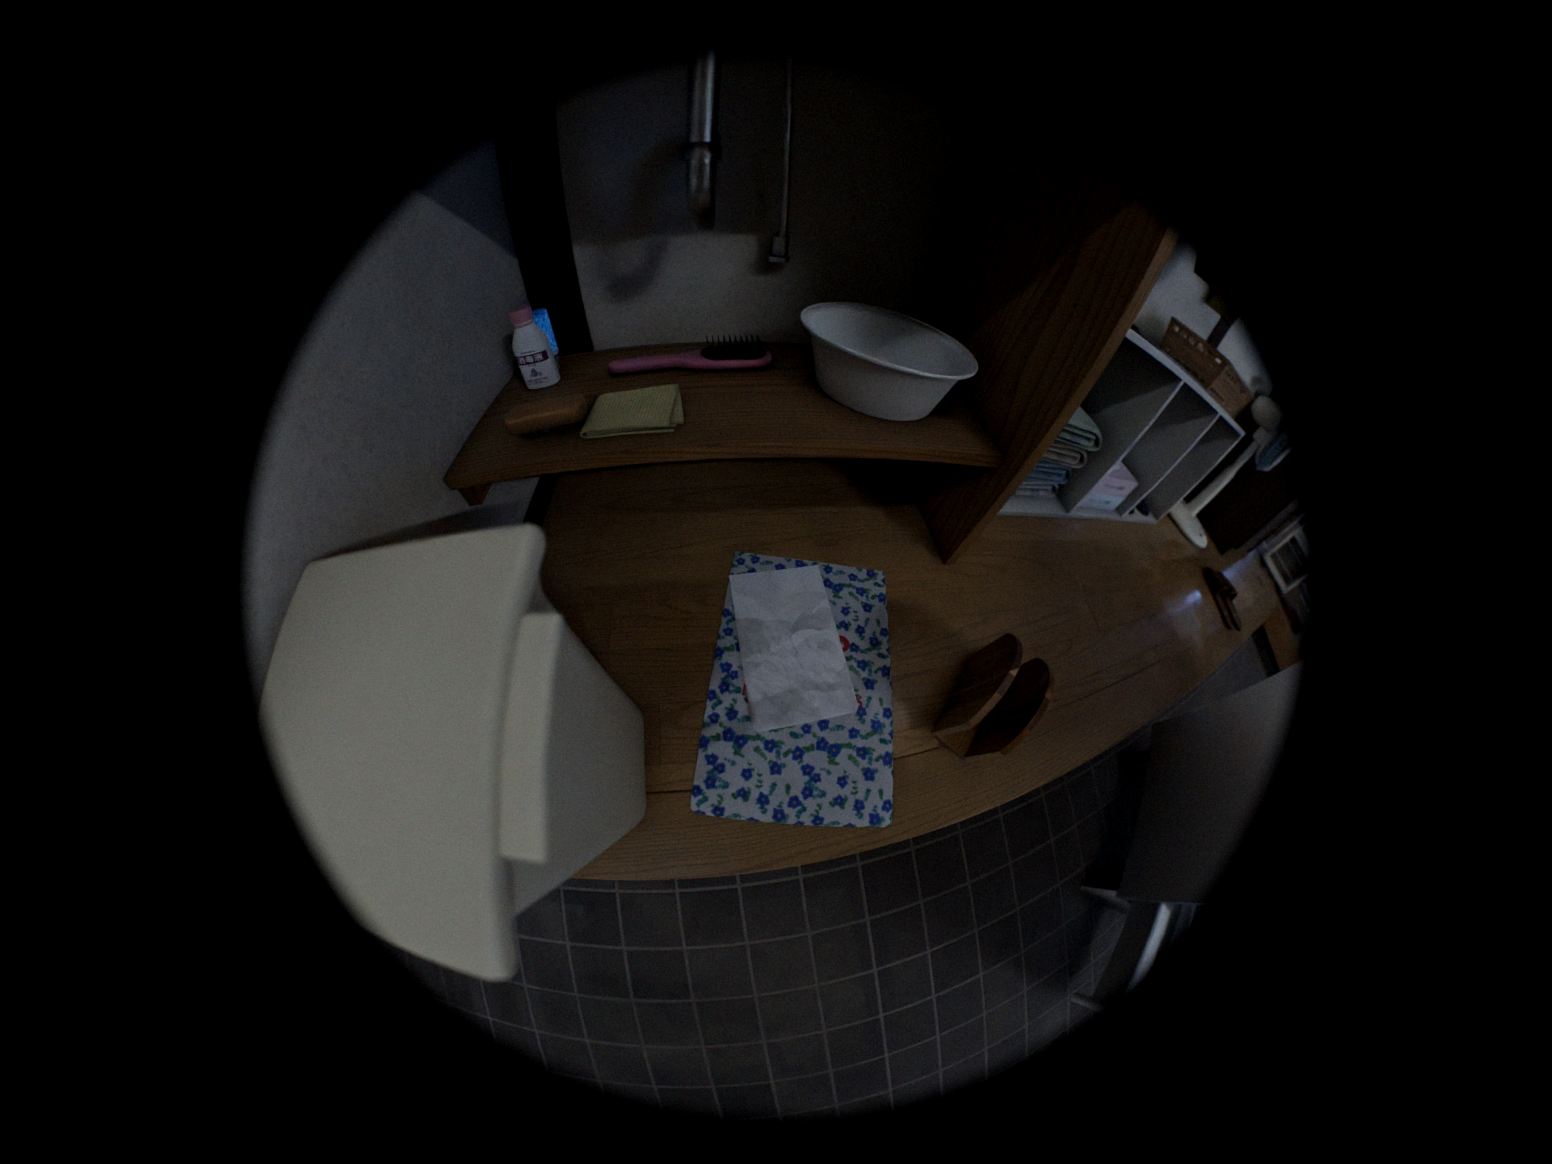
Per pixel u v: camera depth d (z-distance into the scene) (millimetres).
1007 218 260
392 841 67
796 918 474
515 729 106
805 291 498
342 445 149
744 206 361
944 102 194
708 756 382
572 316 457
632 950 409
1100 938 393
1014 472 383
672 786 360
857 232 408
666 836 330
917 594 530
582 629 447
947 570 562
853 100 213
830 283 487
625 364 393
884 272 470
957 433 404
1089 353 236
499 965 57
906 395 351
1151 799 456
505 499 426
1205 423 414
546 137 193
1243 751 279
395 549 130
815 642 469
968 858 537
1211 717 403
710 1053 304
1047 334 280
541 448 319
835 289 497
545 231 320
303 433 106
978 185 272
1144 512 752
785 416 375
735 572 516
